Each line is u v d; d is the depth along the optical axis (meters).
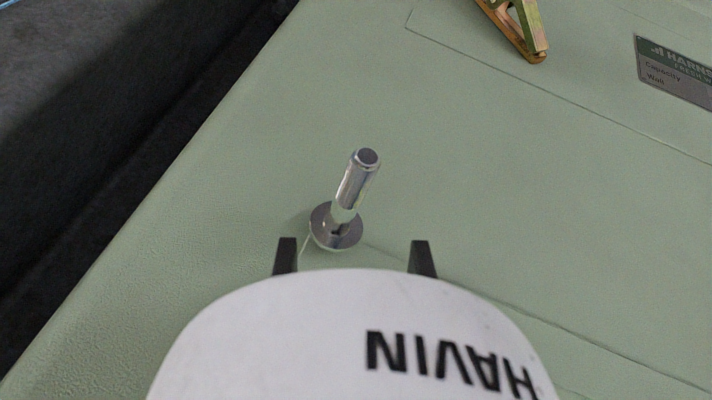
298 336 0.062
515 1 0.270
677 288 0.207
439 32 0.267
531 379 0.065
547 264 0.195
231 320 0.069
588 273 0.198
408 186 0.198
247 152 0.185
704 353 0.191
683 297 0.205
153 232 0.156
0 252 0.181
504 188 0.213
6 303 0.195
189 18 0.250
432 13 0.279
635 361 0.180
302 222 0.174
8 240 0.183
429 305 0.069
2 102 0.160
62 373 0.127
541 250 0.198
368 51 0.242
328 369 0.056
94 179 0.226
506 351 0.067
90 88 0.193
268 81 0.210
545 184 0.222
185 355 0.067
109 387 0.128
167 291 0.147
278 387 0.055
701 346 0.193
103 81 0.200
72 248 0.216
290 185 0.182
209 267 0.155
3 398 0.122
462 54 0.263
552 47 0.294
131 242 0.154
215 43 0.298
